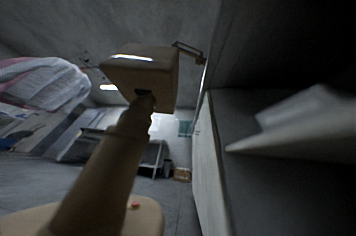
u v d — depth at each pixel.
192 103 3.050
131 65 0.310
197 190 0.625
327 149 0.127
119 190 0.208
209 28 1.292
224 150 0.275
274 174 0.230
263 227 0.180
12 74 0.750
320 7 0.213
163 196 0.964
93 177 0.192
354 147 0.106
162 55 0.373
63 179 1.089
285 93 0.400
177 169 1.837
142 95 0.374
